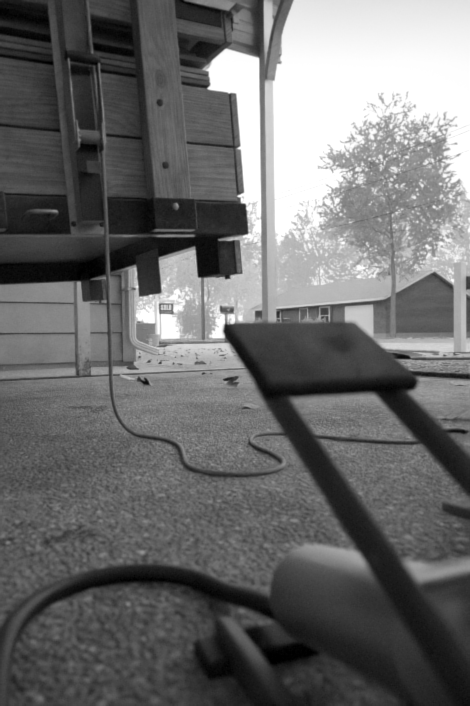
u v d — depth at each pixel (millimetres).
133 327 4049
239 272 1398
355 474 804
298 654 346
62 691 318
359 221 31504
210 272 1402
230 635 336
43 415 1480
